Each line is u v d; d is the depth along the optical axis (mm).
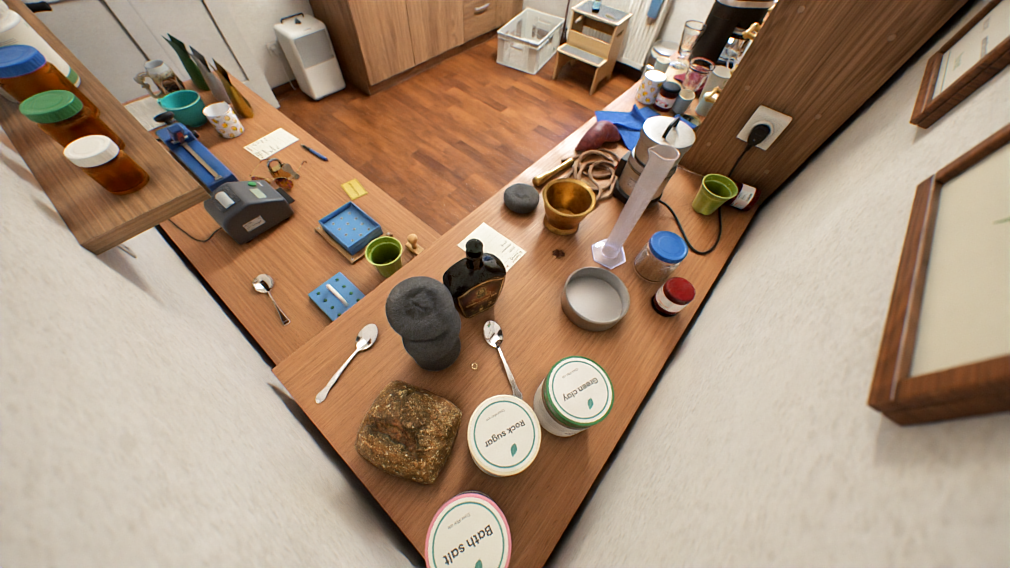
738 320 555
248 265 908
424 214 2088
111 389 279
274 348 792
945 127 388
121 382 296
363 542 449
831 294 362
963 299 204
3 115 580
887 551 164
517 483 588
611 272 775
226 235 956
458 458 604
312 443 601
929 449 178
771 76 795
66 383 244
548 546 544
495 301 744
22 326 253
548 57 3173
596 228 911
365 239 934
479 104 2746
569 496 582
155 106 1245
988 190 246
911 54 643
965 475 157
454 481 585
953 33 577
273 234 967
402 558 520
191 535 229
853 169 559
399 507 561
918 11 608
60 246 403
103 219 475
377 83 2702
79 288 363
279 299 859
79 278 380
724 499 292
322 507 430
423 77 2917
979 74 375
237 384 526
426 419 560
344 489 550
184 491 256
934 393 174
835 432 238
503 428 496
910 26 624
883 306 280
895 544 163
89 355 290
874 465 198
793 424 280
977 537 140
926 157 380
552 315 765
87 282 388
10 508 157
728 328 571
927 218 273
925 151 391
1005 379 151
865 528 179
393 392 597
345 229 952
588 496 623
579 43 2799
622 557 375
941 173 296
